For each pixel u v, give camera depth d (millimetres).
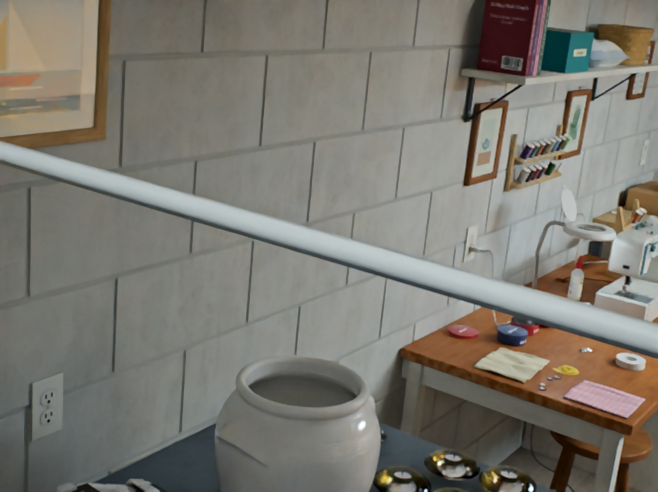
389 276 131
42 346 1733
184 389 2094
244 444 1653
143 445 2026
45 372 1753
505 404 2740
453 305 3132
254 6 1988
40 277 1692
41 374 1747
